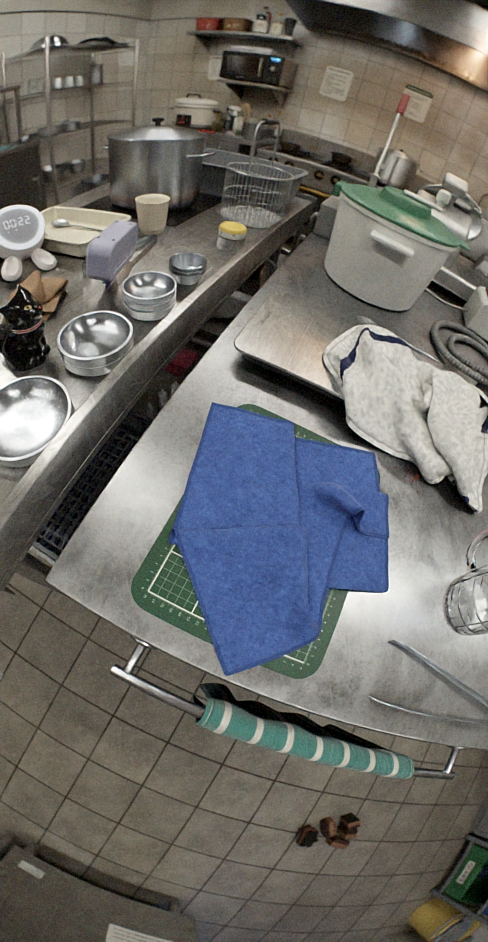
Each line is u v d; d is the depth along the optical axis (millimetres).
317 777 854
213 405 460
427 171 1644
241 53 1148
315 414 478
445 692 309
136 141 557
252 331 502
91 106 1524
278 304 547
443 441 428
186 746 887
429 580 379
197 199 799
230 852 677
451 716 293
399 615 355
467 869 450
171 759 857
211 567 356
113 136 570
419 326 647
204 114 1658
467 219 604
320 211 741
